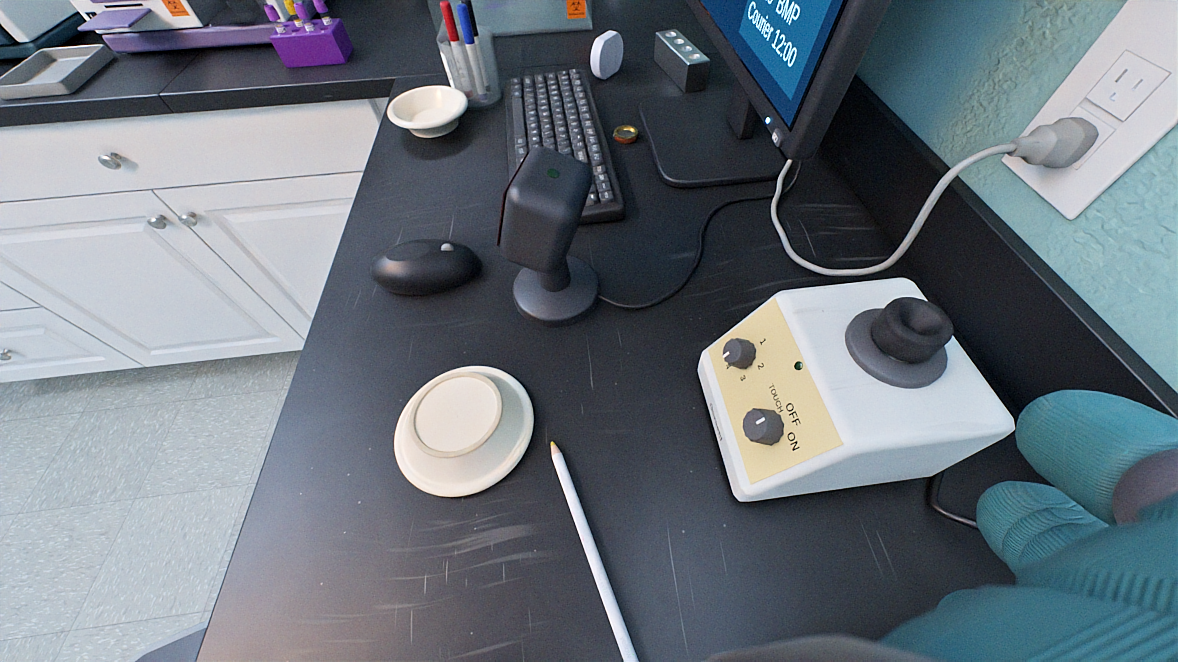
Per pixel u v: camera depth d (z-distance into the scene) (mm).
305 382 397
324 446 361
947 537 313
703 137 603
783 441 285
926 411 258
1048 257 349
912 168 452
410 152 614
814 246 490
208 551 1133
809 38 335
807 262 460
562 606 292
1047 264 347
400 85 734
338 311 446
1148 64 274
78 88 746
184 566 1113
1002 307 373
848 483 308
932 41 432
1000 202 382
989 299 384
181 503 1206
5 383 1443
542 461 350
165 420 1355
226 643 283
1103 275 314
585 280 444
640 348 413
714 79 728
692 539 315
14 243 945
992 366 388
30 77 766
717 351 356
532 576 302
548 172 335
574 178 341
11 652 1013
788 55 364
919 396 264
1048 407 58
